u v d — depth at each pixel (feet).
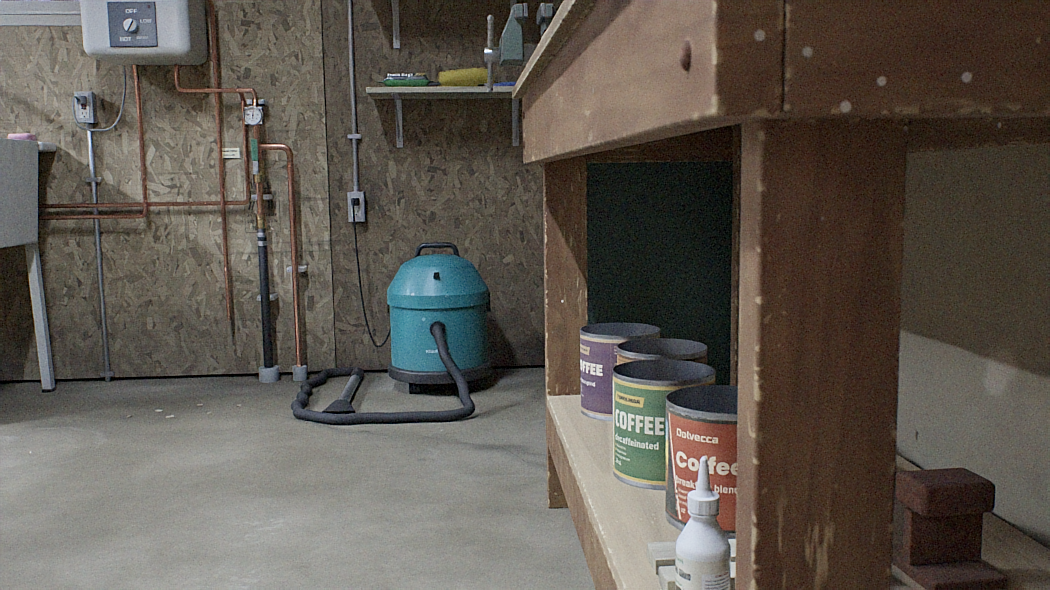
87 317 10.629
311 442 8.080
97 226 10.451
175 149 10.468
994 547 3.625
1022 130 3.509
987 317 4.195
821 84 1.571
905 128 1.719
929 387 4.733
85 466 7.488
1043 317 3.790
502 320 10.983
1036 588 3.263
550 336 6.216
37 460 7.672
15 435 8.453
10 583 5.301
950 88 1.588
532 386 10.129
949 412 4.544
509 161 10.756
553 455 5.892
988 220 4.169
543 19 5.769
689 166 6.574
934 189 4.637
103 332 10.596
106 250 10.551
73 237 10.507
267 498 6.663
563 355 6.238
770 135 1.702
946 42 1.578
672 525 3.902
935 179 4.625
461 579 5.263
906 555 3.375
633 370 4.749
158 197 10.520
